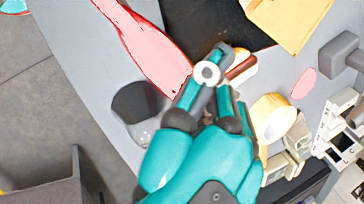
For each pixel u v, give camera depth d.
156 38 0.166
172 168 0.076
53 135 1.377
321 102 0.658
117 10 0.139
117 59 0.327
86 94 0.339
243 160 0.083
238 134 0.084
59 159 1.514
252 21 0.373
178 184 0.073
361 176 0.809
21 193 1.145
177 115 0.086
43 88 1.167
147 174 0.077
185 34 0.346
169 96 0.205
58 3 0.244
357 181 0.843
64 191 1.191
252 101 0.511
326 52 0.479
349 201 0.936
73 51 0.291
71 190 1.203
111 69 0.332
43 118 1.274
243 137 0.083
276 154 0.732
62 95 1.246
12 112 1.153
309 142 0.612
